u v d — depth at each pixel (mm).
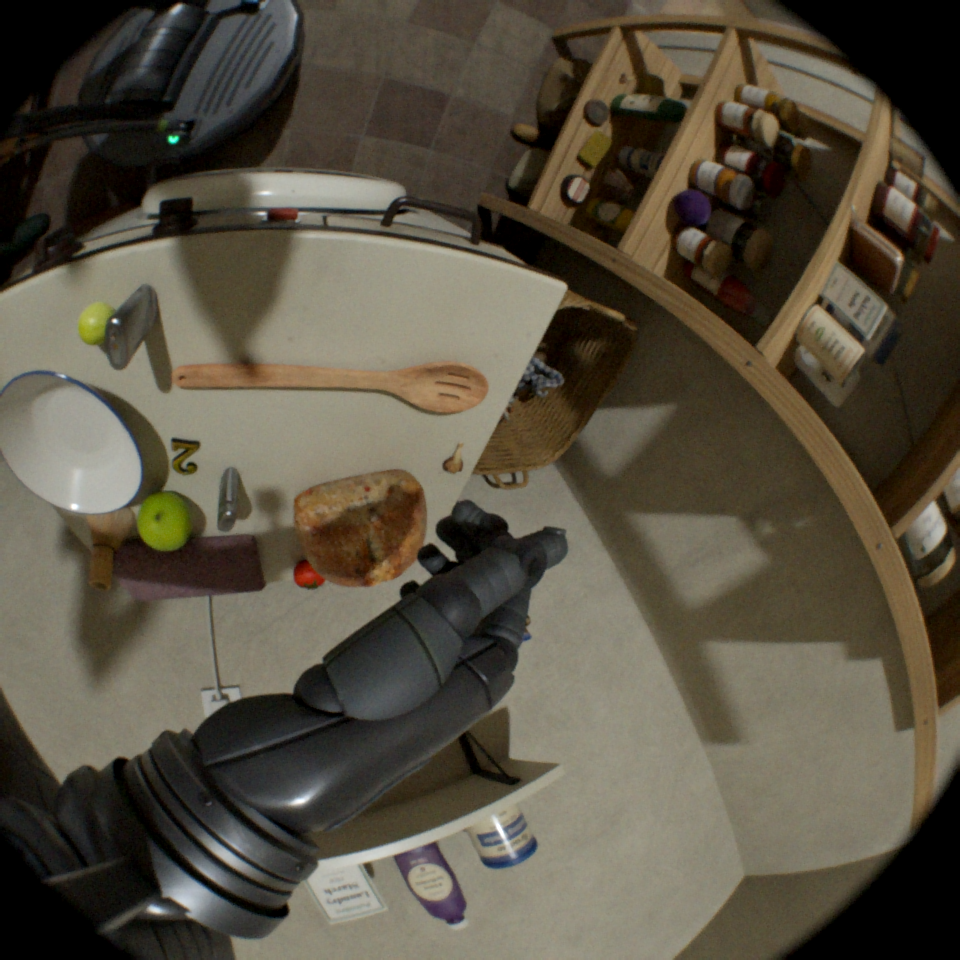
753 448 550
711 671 630
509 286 262
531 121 610
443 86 473
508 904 282
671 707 673
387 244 199
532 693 631
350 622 621
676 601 752
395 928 209
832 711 286
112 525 250
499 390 367
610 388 786
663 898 253
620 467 909
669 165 322
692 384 671
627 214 570
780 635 471
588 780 512
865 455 303
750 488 565
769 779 367
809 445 264
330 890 207
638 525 866
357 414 320
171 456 254
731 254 391
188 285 155
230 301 181
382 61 363
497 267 243
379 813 369
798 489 456
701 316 377
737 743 502
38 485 140
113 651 366
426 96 492
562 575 864
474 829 329
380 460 389
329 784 53
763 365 308
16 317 66
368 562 366
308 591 630
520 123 613
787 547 480
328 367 265
